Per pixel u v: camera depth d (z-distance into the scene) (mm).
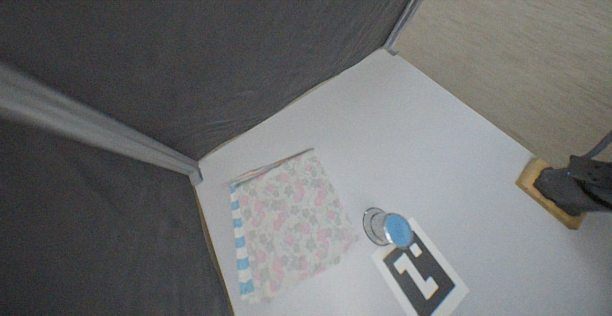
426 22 968
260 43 258
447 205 339
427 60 1056
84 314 125
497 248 305
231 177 377
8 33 123
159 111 246
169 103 247
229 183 371
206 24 194
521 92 781
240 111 354
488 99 893
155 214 233
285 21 261
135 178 230
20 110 136
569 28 609
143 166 258
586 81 629
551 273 287
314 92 484
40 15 127
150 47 181
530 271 289
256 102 363
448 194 349
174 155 313
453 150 392
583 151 709
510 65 771
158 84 217
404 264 298
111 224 173
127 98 206
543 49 676
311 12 280
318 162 381
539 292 276
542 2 630
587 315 262
